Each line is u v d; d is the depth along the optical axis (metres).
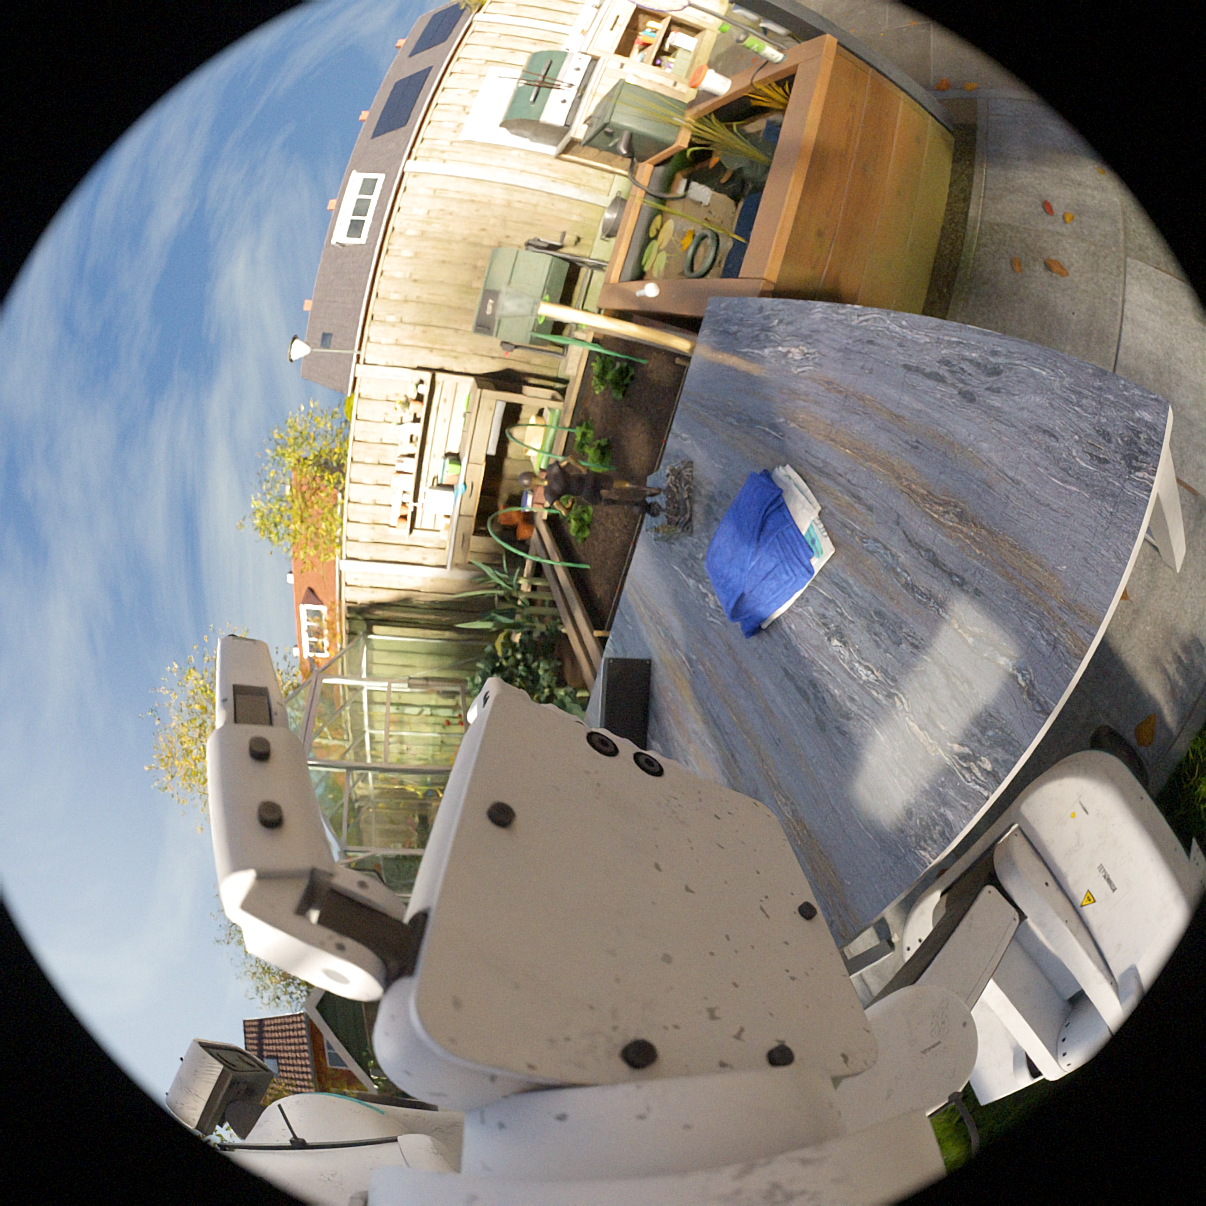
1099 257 0.470
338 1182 0.054
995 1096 0.284
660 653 0.938
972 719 0.363
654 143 1.385
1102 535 0.247
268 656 0.105
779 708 0.623
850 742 0.503
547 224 3.161
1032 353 0.290
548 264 2.802
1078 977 0.284
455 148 2.587
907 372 0.441
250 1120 0.120
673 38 1.933
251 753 0.064
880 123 0.715
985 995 0.420
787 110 0.760
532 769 0.089
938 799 0.382
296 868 0.052
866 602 0.503
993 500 0.354
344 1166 0.066
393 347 3.391
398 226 2.853
